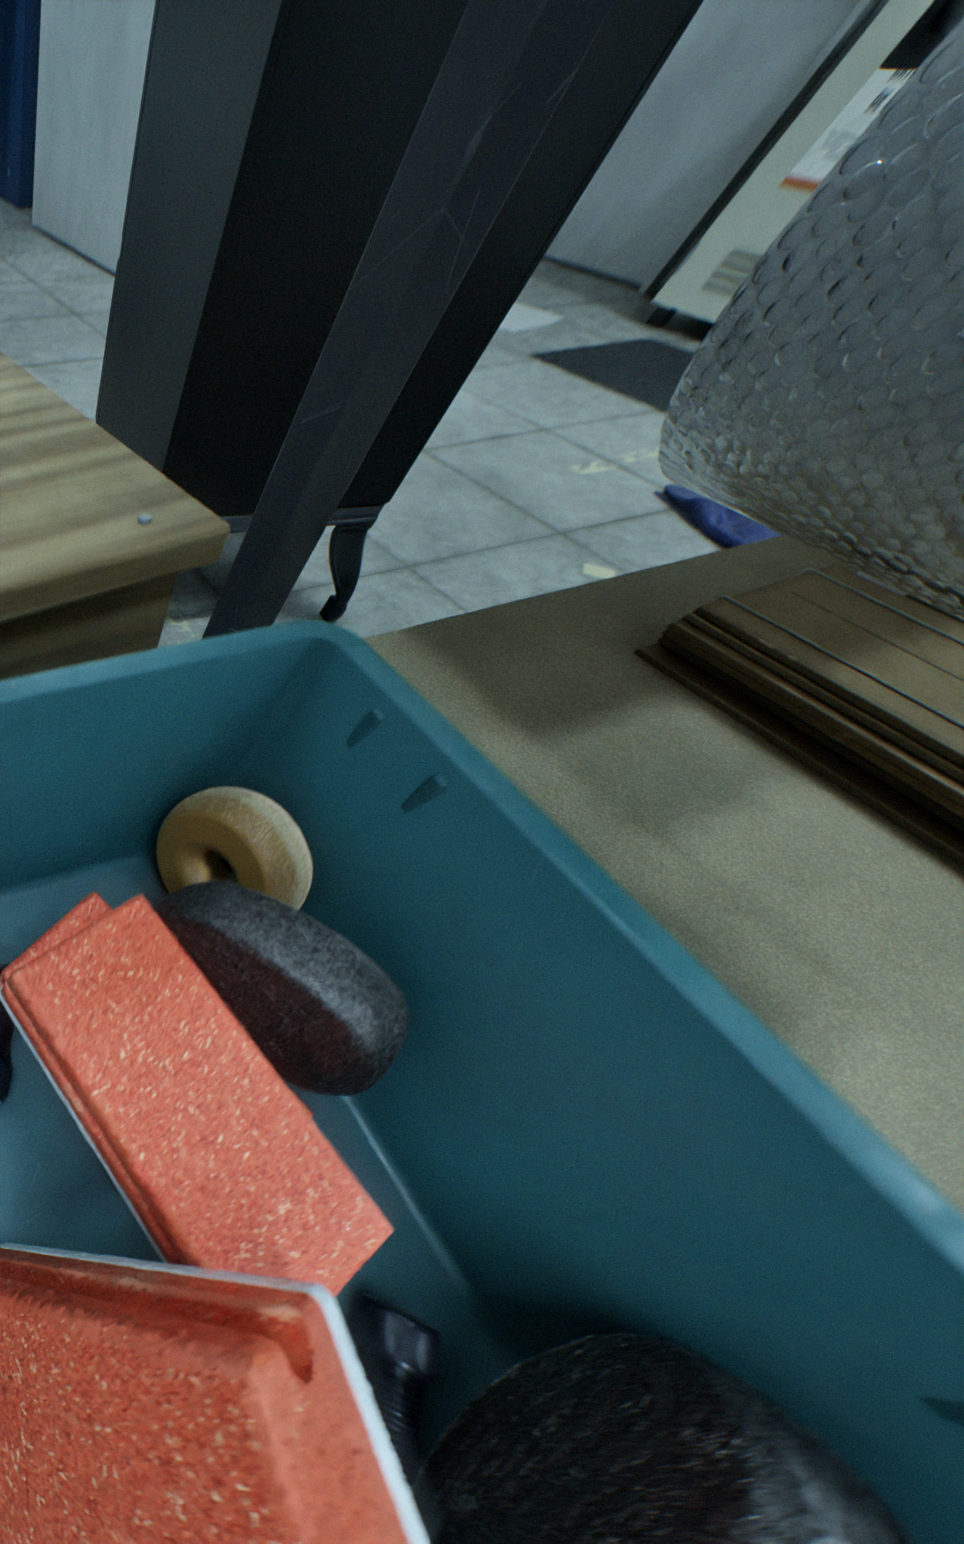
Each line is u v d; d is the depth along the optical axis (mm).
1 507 263
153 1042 173
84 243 2087
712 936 360
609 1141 163
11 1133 250
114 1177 190
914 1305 116
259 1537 92
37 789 243
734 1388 133
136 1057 171
